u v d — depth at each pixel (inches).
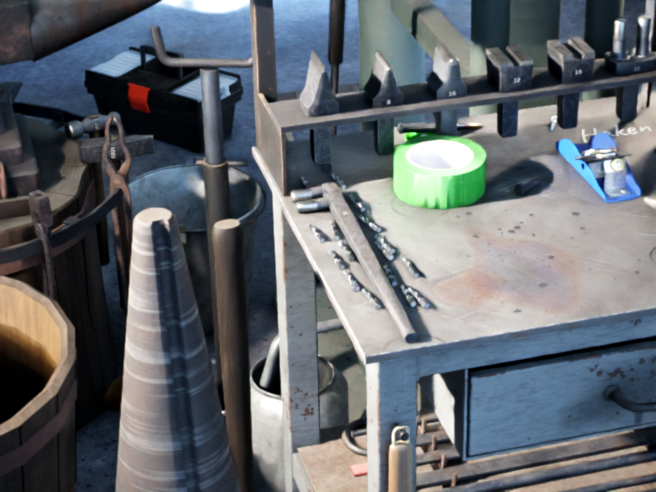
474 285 72.28
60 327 98.81
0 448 89.95
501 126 82.52
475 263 73.94
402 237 76.15
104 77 161.72
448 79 79.71
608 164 79.04
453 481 86.09
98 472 116.23
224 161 108.97
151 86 158.92
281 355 89.86
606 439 89.15
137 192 132.89
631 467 89.40
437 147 80.95
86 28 113.08
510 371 71.15
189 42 184.44
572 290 71.73
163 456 73.52
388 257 74.22
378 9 117.66
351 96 80.89
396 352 67.92
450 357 69.88
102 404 122.10
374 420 70.93
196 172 134.77
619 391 73.05
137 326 71.58
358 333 69.10
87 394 120.30
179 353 72.28
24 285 102.79
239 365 93.86
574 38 82.57
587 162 80.28
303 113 79.30
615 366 72.52
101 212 112.87
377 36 118.71
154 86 158.89
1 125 114.29
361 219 77.69
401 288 72.10
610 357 72.20
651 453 87.57
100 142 118.15
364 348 68.09
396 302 70.21
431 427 93.00
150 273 70.30
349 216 76.74
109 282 139.04
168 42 184.58
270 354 105.89
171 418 72.83
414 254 74.76
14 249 107.90
